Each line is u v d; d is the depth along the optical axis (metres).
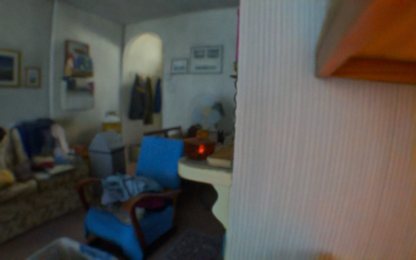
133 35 3.628
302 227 0.365
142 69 4.374
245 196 0.397
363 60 0.279
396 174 0.296
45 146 2.232
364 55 0.266
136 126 4.404
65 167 2.099
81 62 2.766
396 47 0.205
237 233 0.413
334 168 0.334
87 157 2.852
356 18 0.092
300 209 0.363
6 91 2.037
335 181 0.336
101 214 1.552
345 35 0.119
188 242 1.849
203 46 3.189
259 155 0.378
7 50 1.957
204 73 3.240
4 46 1.925
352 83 0.307
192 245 1.808
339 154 0.329
